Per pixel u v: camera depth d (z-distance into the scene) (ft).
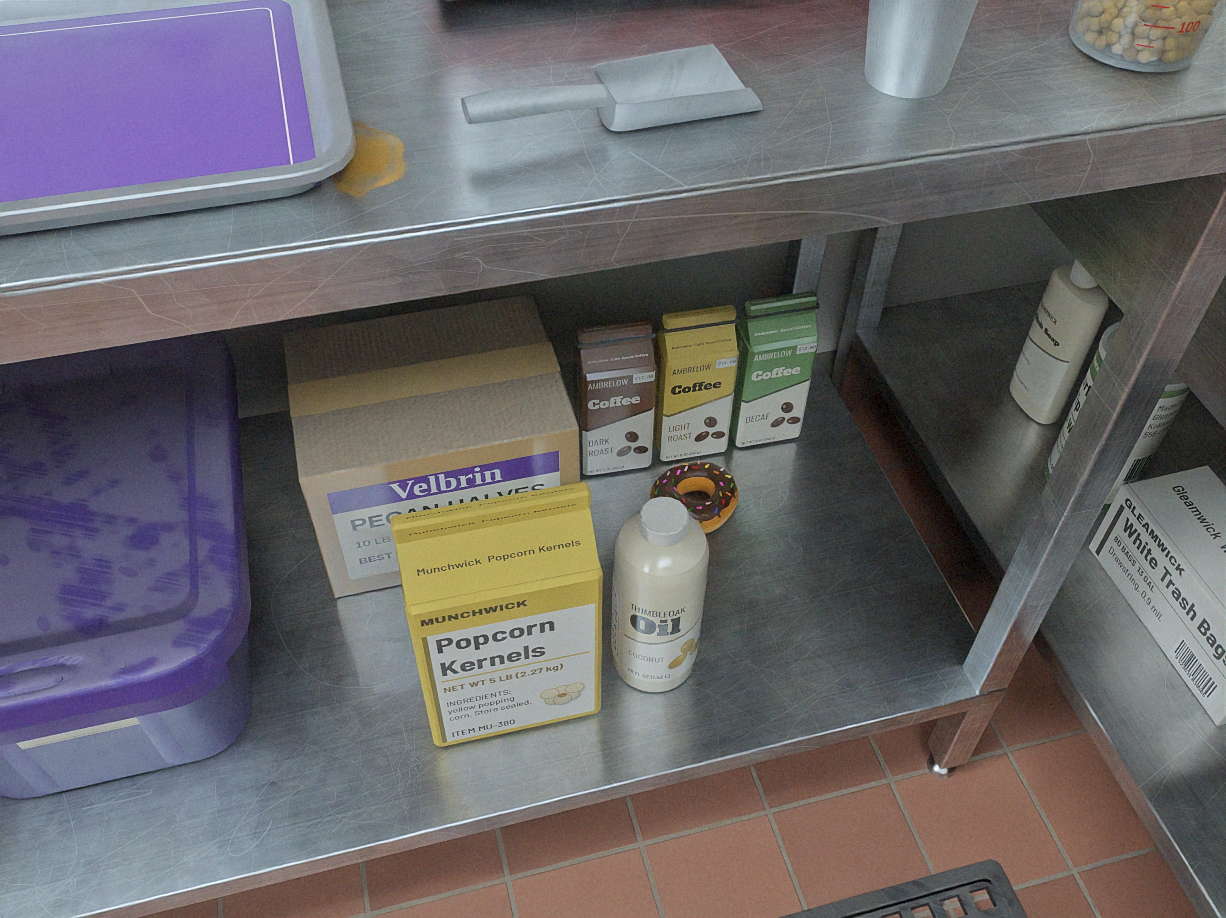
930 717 3.838
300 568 4.129
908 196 1.959
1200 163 2.091
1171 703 3.810
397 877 4.029
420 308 4.610
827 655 3.915
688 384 4.199
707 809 4.221
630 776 3.599
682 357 4.117
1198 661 3.777
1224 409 2.849
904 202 1.966
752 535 4.267
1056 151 1.974
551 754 3.646
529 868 4.059
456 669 3.331
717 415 4.364
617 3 2.238
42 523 3.286
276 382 4.693
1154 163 2.059
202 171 1.790
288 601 4.030
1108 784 4.315
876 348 4.989
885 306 5.338
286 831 3.458
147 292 1.695
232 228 1.723
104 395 3.643
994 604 3.590
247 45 2.062
